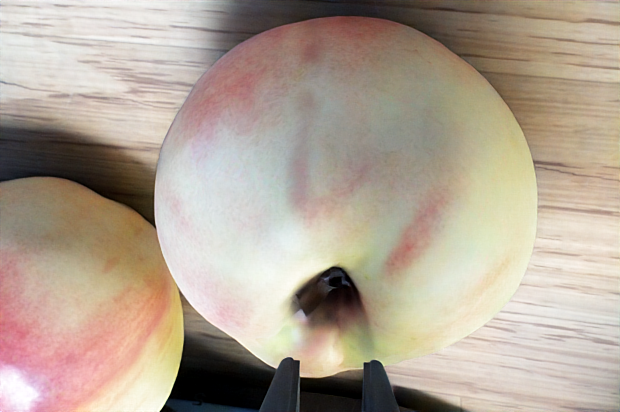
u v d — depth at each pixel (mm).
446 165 235
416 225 233
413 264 234
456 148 237
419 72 244
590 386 351
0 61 320
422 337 245
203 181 242
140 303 305
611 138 287
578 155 293
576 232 311
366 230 233
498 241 241
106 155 335
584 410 359
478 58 281
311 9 283
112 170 339
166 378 327
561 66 276
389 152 234
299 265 237
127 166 336
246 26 291
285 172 233
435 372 365
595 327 333
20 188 316
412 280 236
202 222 242
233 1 287
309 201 232
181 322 334
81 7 300
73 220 309
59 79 319
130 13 298
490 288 244
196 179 243
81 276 300
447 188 234
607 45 269
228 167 238
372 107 237
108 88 317
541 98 284
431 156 235
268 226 235
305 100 238
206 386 382
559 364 348
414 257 234
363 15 280
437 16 275
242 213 237
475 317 247
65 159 341
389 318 241
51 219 307
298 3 283
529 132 292
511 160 246
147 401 322
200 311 258
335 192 232
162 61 306
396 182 232
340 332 255
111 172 339
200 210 242
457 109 242
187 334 383
